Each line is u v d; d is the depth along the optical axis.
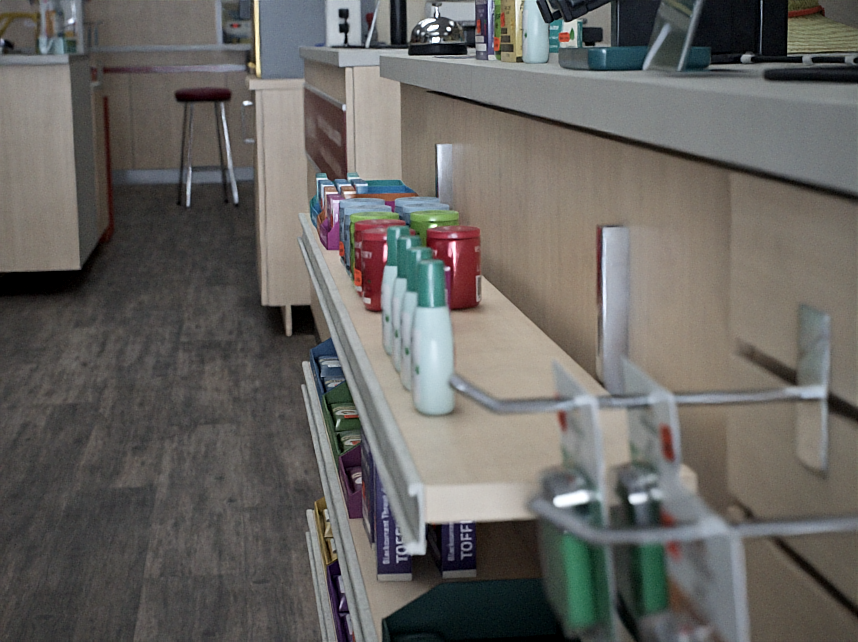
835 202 0.657
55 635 2.753
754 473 0.773
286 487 3.639
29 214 6.361
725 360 0.837
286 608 2.866
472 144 1.688
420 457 0.865
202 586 2.988
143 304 6.196
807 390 0.685
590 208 1.141
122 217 9.266
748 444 0.780
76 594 2.956
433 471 0.837
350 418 1.718
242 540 3.259
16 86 6.278
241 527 3.346
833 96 0.674
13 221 6.358
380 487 1.243
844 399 0.655
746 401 0.683
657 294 0.968
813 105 0.650
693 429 0.901
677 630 0.512
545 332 1.324
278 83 5.361
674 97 0.853
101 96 7.811
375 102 3.463
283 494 3.583
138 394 4.620
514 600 1.125
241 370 4.933
